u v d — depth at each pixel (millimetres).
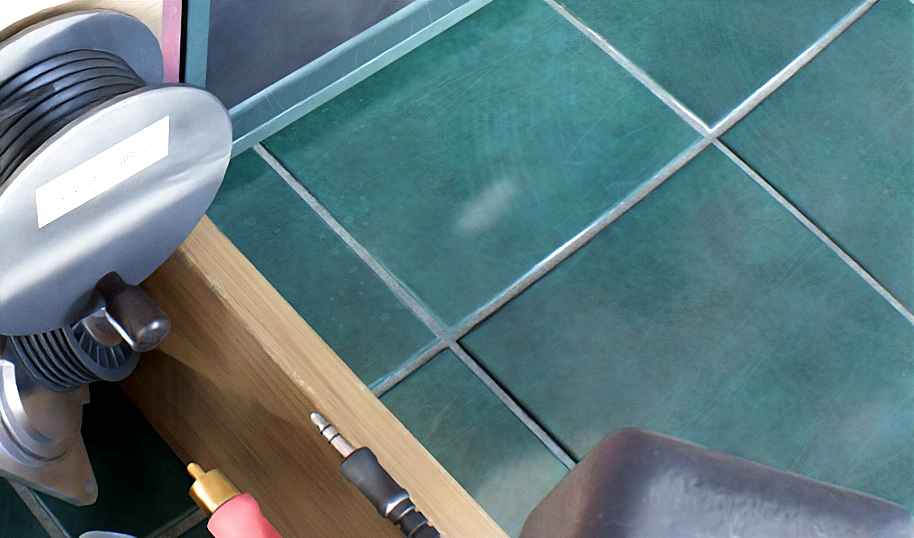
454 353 651
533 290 675
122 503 599
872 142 736
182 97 425
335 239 695
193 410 566
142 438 621
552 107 754
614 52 783
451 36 788
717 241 693
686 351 649
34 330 456
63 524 592
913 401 622
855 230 696
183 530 593
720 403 629
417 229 700
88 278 457
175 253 508
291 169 725
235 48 679
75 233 435
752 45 785
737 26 795
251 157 729
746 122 747
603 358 648
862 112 751
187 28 617
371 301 671
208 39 660
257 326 484
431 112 751
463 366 646
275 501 535
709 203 709
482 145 736
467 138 739
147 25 472
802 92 761
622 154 732
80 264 448
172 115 428
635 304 668
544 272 684
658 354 648
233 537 311
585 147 735
